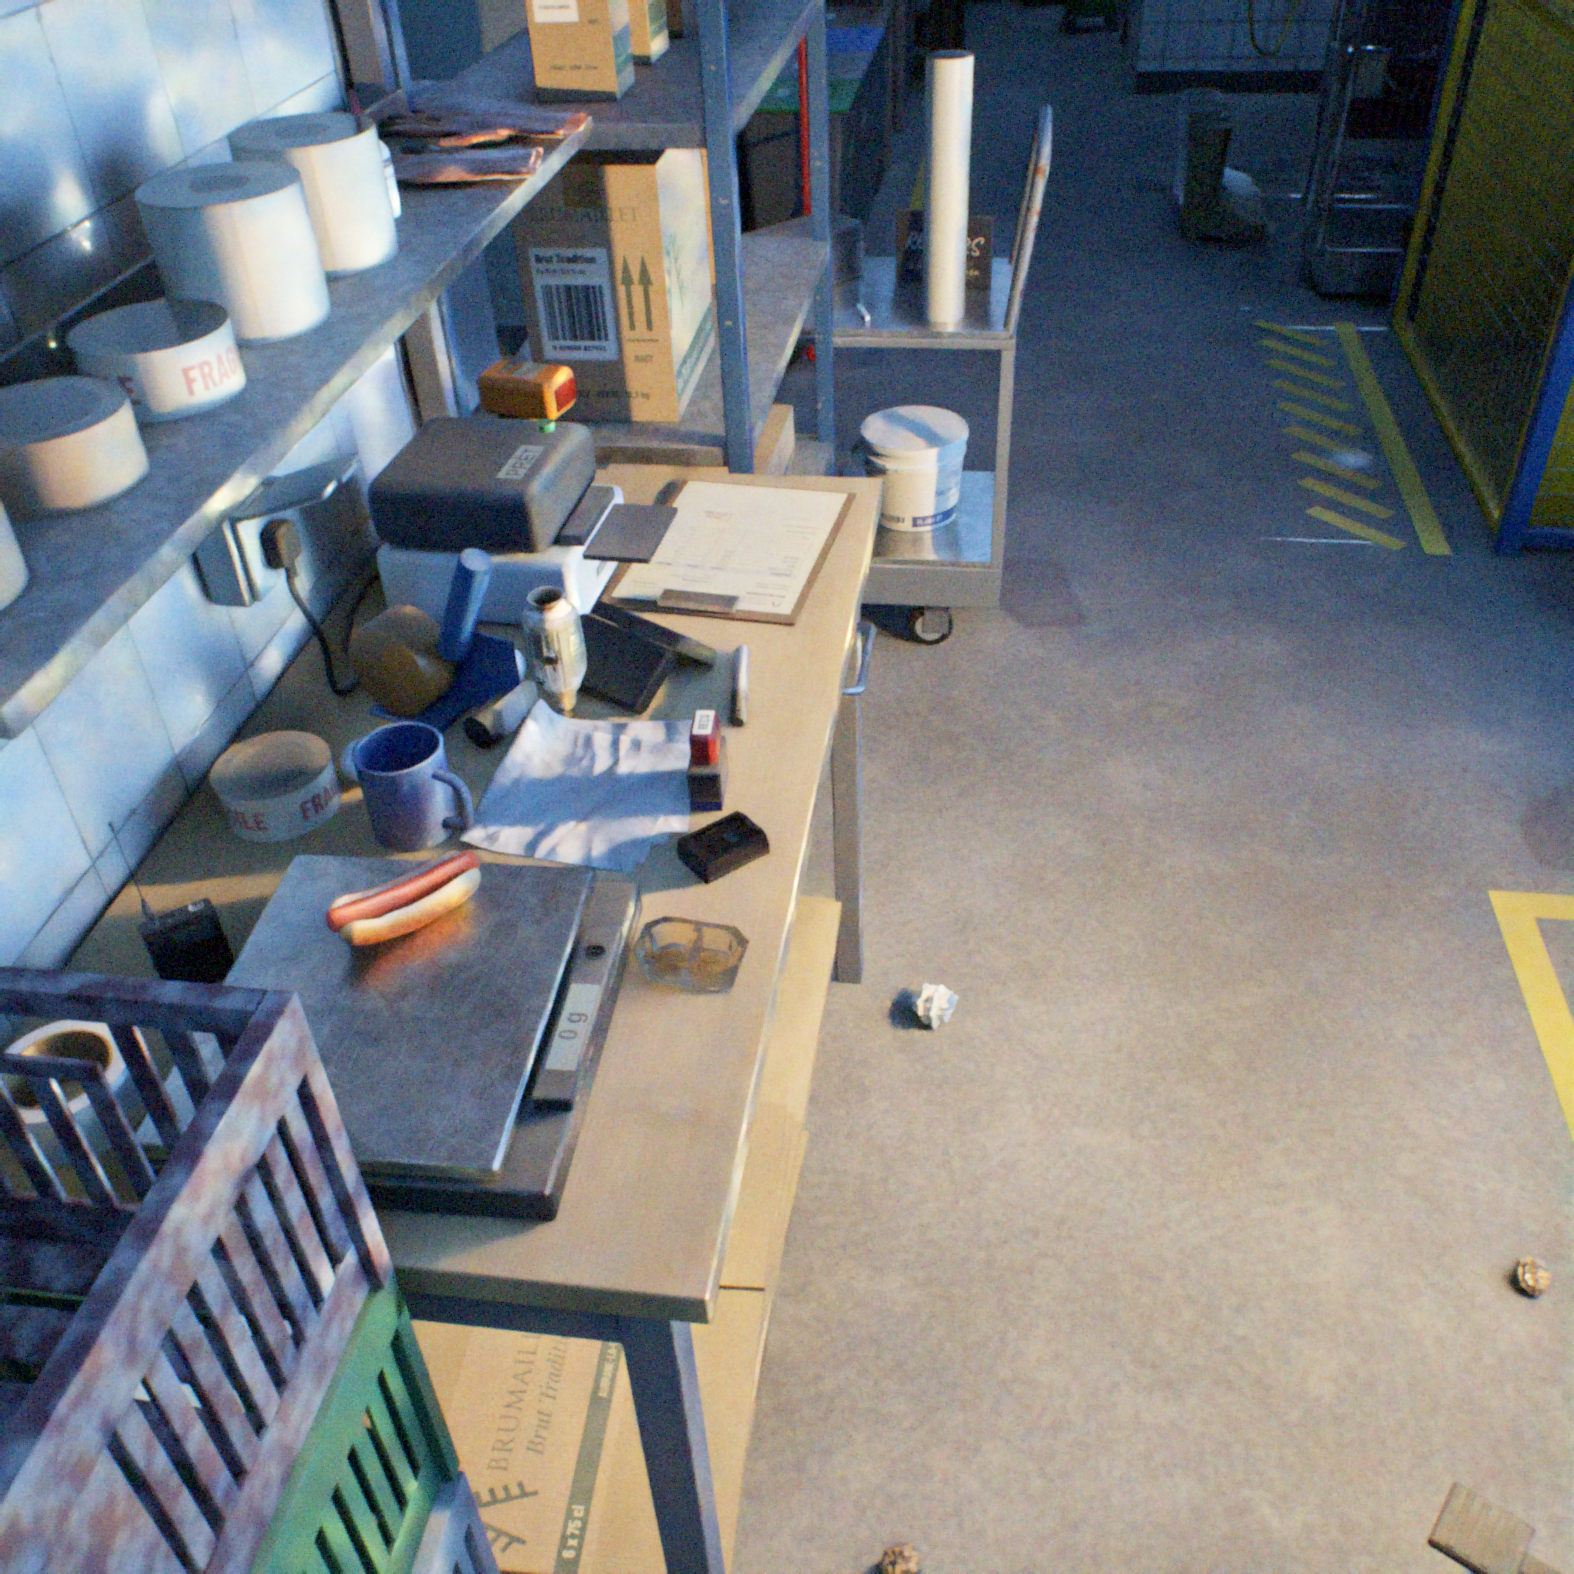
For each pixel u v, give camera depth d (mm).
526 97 1813
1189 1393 1812
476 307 2508
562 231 1851
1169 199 5658
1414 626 3180
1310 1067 2215
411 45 4101
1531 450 3239
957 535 3082
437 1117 1012
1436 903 2489
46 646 777
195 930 1158
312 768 1345
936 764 2851
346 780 1409
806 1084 1992
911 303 2830
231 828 1347
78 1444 576
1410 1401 1793
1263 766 2807
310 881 1216
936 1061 2252
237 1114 683
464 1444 1573
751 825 1302
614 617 1526
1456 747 2832
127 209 1257
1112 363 4397
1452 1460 1733
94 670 1249
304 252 1113
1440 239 4289
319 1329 803
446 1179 992
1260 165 5974
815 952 2194
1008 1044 2274
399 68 1687
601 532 1625
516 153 1451
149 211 1066
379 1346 875
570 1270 969
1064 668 3102
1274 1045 2252
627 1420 1588
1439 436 3919
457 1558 1048
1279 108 6676
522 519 1532
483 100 1809
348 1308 839
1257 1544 1665
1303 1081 2194
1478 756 2807
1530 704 2935
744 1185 1826
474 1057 1055
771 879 1272
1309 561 3419
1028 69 7473
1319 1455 1744
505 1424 1589
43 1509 556
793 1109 1959
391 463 1588
